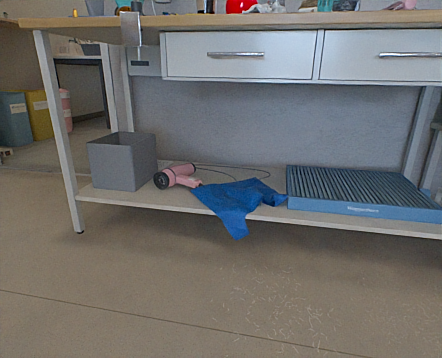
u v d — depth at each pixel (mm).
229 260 1000
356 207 952
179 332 720
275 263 987
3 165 1947
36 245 1068
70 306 794
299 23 703
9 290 848
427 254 1049
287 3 1203
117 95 1501
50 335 706
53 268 945
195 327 735
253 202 1006
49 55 916
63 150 1015
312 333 722
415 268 971
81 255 1014
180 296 836
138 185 1144
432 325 750
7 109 2290
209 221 1260
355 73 783
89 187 1167
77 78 3555
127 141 1313
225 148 1486
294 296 842
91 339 697
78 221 1120
